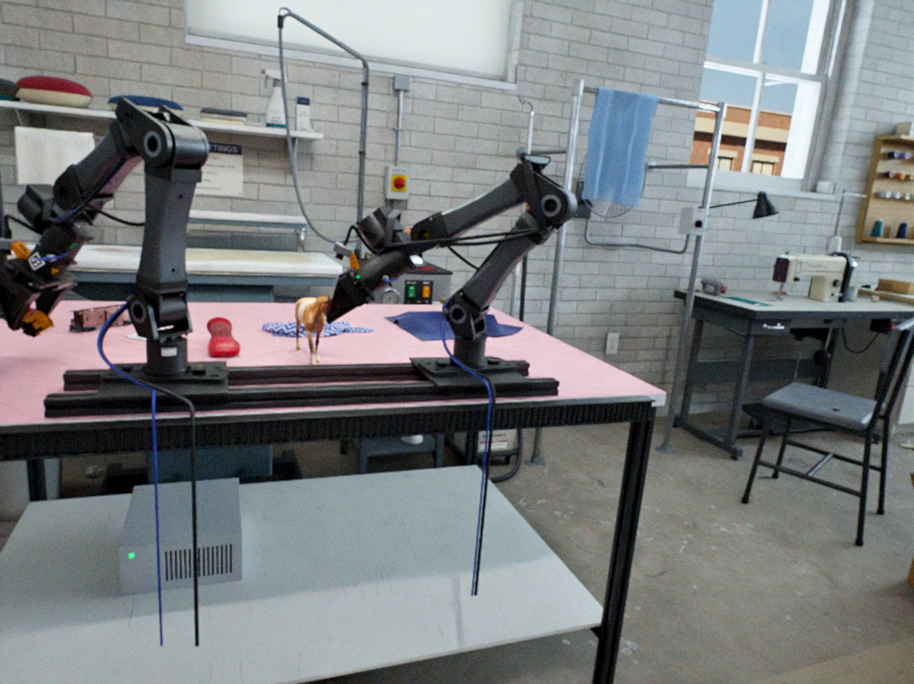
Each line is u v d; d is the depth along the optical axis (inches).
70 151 83.40
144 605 55.95
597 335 133.92
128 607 55.54
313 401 42.72
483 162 115.66
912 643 72.94
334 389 43.05
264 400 41.79
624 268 132.28
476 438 89.09
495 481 105.08
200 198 100.29
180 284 40.88
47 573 59.28
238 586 59.52
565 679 63.41
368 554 66.28
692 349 132.92
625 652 67.89
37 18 87.52
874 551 92.77
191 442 37.91
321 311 50.94
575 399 49.11
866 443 92.62
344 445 111.85
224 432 39.54
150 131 36.85
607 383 53.71
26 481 82.64
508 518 75.88
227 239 103.18
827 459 105.95
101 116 85.67
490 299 47.62
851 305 130.07
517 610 59.14
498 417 45.98
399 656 52.20
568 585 63.58
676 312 140.02
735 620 74.63
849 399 103.11
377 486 81.41
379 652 52.48
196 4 95.40
